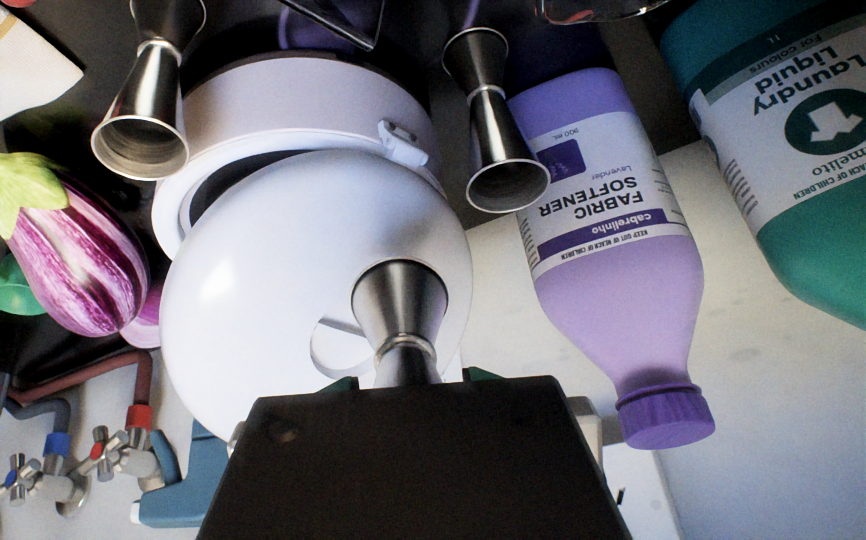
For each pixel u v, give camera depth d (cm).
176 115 33.0
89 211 48.3
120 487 69.0
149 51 35.6
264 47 42.4
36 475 68.9
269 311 33.4
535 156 36.2
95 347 75.0
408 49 43.3
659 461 41.7
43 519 73.1
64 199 46.7
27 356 75.9
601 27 42.8
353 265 34.5
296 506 11.3
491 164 35.2
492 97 39.6
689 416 31.9
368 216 34.6
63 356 76.4
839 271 30.2
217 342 33.3
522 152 35.7
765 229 33.3
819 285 31.0
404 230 35.8
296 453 12.8
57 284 47.7
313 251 33.5
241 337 33.5
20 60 40.1
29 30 39.6
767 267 45.3
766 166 33.9
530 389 14.1
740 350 43.6
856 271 29.8
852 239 29.9
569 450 11.9
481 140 37.3
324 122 37.3
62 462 71.8
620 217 37.7
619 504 40.7
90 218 48.2
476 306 56.4
